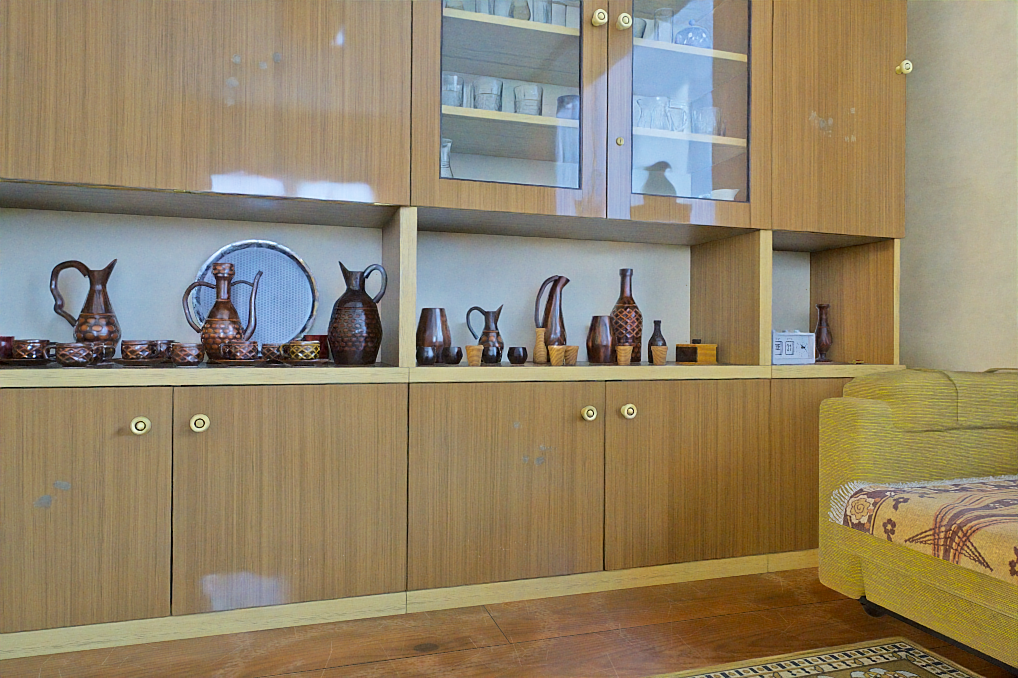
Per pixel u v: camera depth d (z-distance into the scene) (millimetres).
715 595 1583
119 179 1296
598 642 1333
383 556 1445
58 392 1265
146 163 1310
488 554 1514
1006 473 1490
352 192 1427
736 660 1263
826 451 1442
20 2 1248
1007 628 1081
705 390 1682
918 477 1408
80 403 1276
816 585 1653
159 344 1405
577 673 1209
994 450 1477
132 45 1303
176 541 1325
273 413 1379
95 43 1285
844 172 1812
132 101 1303
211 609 1343
